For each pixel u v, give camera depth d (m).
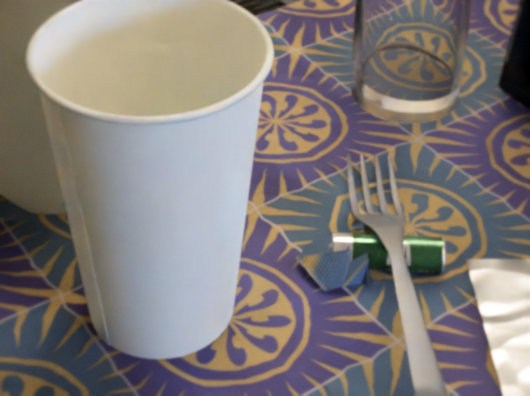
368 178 0.538
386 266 0.476
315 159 0.549
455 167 0.547
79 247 0.419
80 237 0.412
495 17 0.673
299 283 0.475
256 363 0.437
